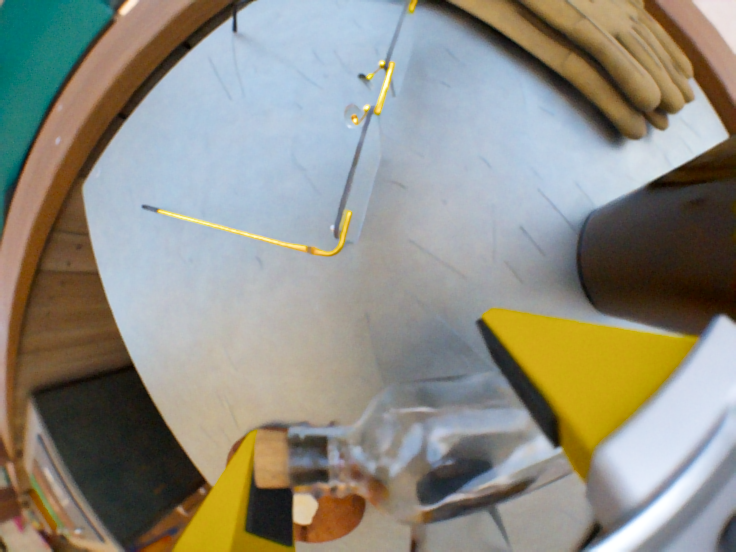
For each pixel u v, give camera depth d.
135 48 0.151
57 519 0.308
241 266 0.142
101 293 0.391
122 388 0.630
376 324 0.131
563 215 0.121
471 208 0.128
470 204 0.128
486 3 0.117
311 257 0.137
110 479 0.394
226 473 0.059
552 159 0.123
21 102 0.670
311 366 0.134
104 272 0.161
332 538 0.116
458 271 0.127
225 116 0.149
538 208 0.123
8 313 0.186
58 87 0.904
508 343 0.053
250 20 0.154
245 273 0.141
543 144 0.124
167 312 0.149
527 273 0.123
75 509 0.252
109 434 0.487
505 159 0.126
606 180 0.118
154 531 1.275
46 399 0.353
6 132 0.673
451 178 0.130
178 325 0.147
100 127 0.181
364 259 0.133
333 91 0.140
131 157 0.162
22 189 0.186
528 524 0.112
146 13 0.156
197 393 0.143
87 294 0.358
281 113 0.144
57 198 0.187
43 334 0.301
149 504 0.442
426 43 0.134
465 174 0.129
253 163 0.144
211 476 0.141
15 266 0.179
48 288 0.262
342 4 0.144
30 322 0.254
